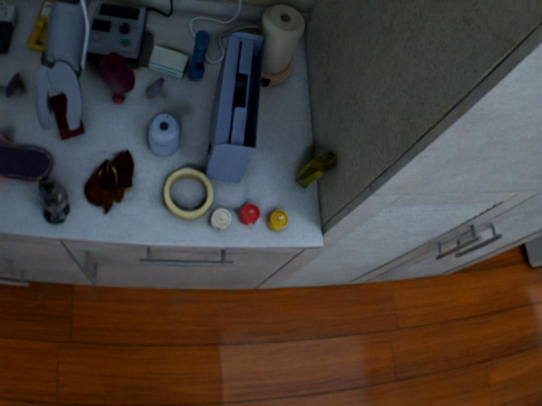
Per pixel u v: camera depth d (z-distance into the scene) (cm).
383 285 181.5
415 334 174.3
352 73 90.7
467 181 79.4
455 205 92.7
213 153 83.4
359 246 112.8
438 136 61.4
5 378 109.3
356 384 154.8
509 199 94.9
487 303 193.7
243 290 159.7
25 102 84.3
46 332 123.4
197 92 102.8
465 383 169.1
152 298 145.0
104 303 137.1
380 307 175.8
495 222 112.0
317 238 95.5
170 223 85.0
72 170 82.0
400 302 180.0
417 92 67.3
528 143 68.7
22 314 122.8
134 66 97.8
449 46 60.9
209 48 110.2
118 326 135.0
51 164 79.4
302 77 116.5
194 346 141.8
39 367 116.3
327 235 97.7
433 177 74.7
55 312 128.2
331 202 93.9
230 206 91.9
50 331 124.1
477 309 190.4
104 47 92.0
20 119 82.1
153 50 100.2
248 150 82.8
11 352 114.6
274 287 155.3
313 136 108.7
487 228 116.5
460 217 103.3
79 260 100.6
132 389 125.4
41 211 75.2
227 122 84.6
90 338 128.8
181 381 133.3
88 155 84.9
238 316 153.7
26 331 120.5
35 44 89.5
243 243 88.8
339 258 124.1
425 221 100.2
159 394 128.0
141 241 80.8
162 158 91.4
